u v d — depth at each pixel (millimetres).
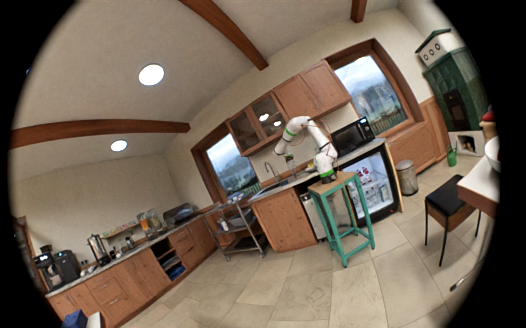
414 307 230
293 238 1678
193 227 2740
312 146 1981
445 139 898
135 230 2174
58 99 432
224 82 2192
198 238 2713
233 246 2351
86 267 977
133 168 2629
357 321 445
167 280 1746
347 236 1414
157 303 1346
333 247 1222
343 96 1411
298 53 1754
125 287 1130
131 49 768
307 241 1600
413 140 1260
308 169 1501
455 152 675
